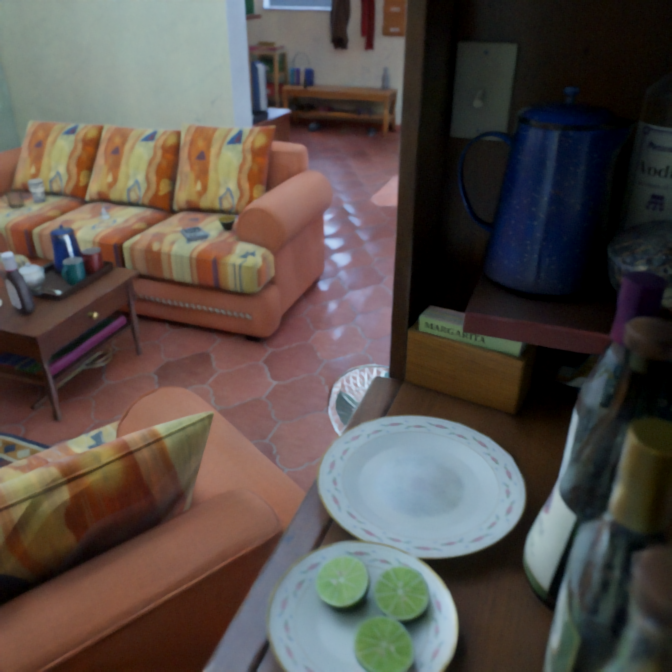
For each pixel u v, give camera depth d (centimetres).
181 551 103.1
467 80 76.7
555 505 50.7
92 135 365.1
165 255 302.4
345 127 744.8
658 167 67.0
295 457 241.6
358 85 718.3
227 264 291.9
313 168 593.2
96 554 107.0
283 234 299.8
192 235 308.4
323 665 47.4
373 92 685.5
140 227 327.3
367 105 725.2
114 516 104.1
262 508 112.5
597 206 65.7
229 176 331.4
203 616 104.1
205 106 372.6
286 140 447.4
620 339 53.8
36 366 260.7
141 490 105.5
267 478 137.8
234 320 309.3
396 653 46.8
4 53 403.8
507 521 59.0
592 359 76.3
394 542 57.0
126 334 323.2
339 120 743.5
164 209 346.0
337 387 282.0
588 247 67.2
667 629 24.6
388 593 51.1
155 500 109.4
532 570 52.9
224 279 295.7
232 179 331.3
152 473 105.6
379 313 342.7
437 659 47.2
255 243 306.2
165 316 324.5
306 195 323.9
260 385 283.4
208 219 334.6
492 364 74.5
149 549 103.3
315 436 252.4
